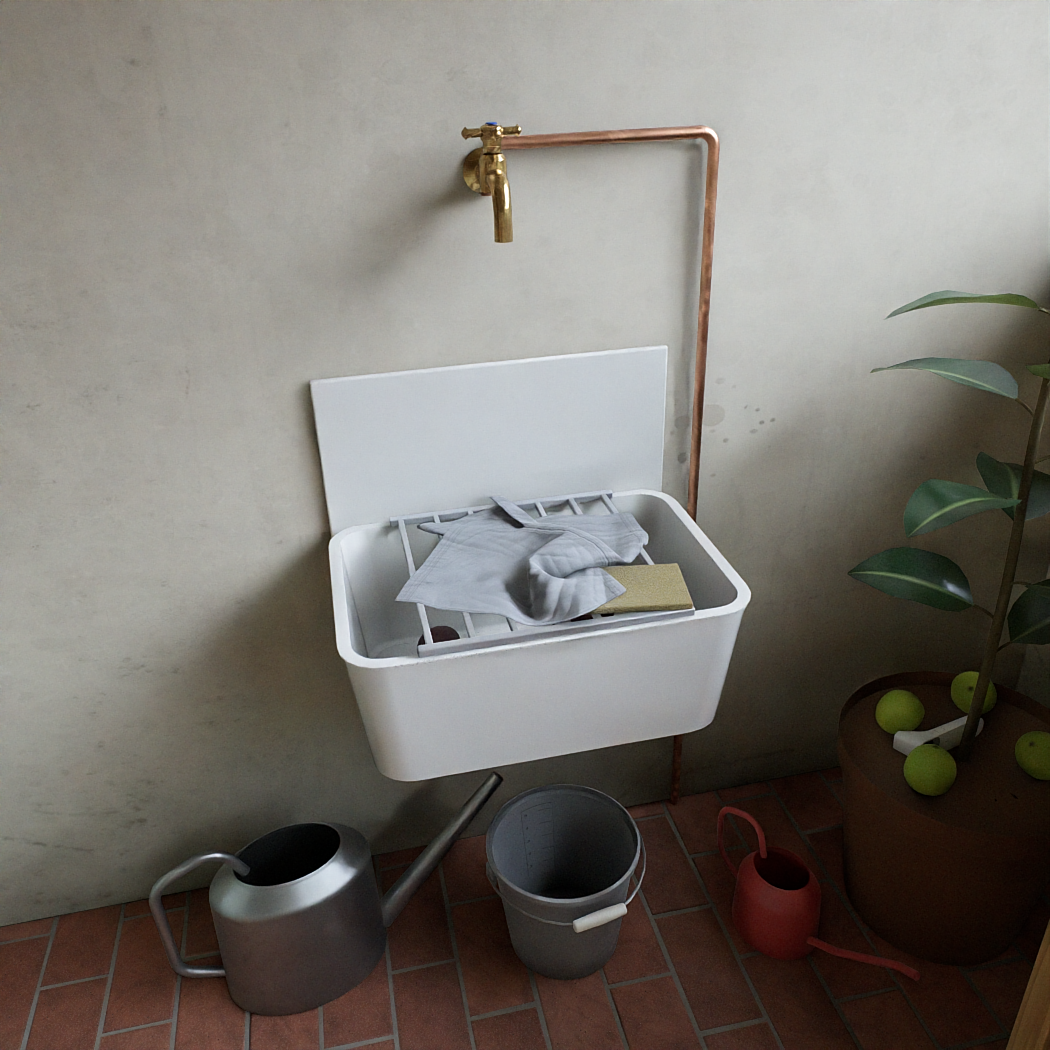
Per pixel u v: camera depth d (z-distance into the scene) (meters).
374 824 1.628
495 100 1.147
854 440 1.487
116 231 1.121
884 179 1.302
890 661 1.724
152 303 1.166
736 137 1.232
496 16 1.106
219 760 1.497
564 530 1.229
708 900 1.556
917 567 1.344
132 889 1.576
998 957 1.445
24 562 1.280
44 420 1.201
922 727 1.476
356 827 1.623
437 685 1.087
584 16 1.127
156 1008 1.412
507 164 1.184
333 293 1.209
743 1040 1.340
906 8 1.205
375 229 1.185
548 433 1.349
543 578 1.129
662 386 1.355
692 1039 1.344
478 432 1.325
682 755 1.716
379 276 1.212
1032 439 1.176
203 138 1.097
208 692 1.436
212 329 1.196
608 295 1.291
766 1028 1.355
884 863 1.392
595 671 1.131
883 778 1.380
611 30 1.141
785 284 1.341
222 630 1.393
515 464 1.360
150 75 1.057
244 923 1.307
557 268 1.258
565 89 1.159
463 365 1.282
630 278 1.287
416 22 1.091
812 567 1.584
